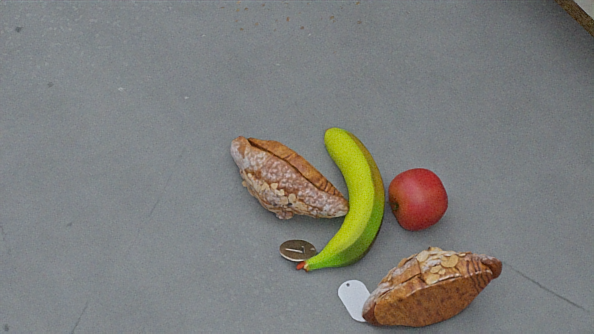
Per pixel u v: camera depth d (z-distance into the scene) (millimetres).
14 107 1897
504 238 1809
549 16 1978
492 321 1754
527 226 1818
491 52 1948
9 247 1796
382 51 1946
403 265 1722
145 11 1975
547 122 1894
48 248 1796
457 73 1930
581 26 1970
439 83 1922
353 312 1754
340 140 1837
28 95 1906
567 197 1839
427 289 1695
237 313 1755
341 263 1769
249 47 1947
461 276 1702
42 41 1948
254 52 1943
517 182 1849
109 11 1974
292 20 1970
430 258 1710
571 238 1810
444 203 1783
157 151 1866
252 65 1933
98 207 1825
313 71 1929
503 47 1952
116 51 1942
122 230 1809
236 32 1959
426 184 1779
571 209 1831
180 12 1974
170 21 1967
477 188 1844
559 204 1834
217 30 1960
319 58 1940
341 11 1978
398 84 1921
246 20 1969
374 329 1747
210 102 1904
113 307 1757
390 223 1818
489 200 1836
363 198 1785
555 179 1852
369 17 1974
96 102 1902
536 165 1862
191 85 1916
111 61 1934
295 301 1764
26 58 1935
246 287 1772
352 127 1887
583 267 1791
